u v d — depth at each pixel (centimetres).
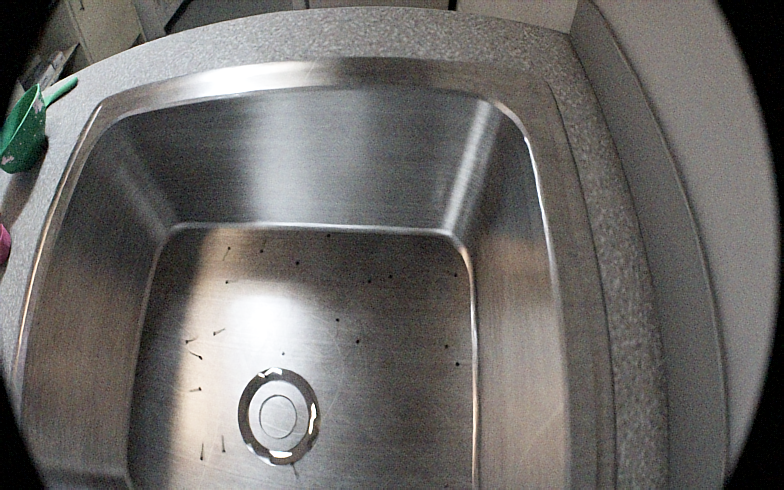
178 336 37.9
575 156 26.6
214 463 32.2
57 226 24.2
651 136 21.4
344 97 29.9
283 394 35.7
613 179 25.8
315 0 117.0
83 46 125.4
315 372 36.8
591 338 20.2
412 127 32.1
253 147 34.3
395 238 43.1
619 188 25.4
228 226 43.8
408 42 32.2
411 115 31.1
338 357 37.4
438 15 34.6
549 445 19.7
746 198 12.1
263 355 37.4
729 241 14.0
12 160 23.4
